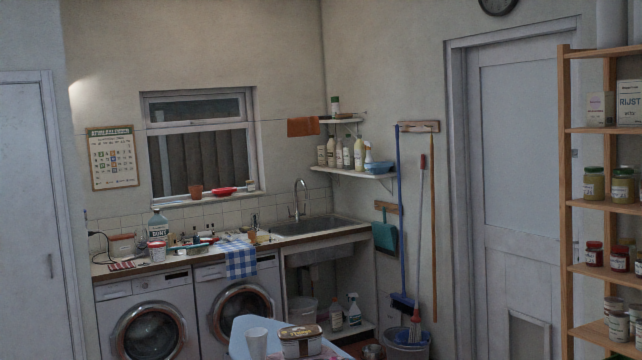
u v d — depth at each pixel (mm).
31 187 3153
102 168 4043
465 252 3632
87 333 3347
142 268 3583
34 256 3187
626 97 2238
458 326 3684
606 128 2245
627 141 2503
